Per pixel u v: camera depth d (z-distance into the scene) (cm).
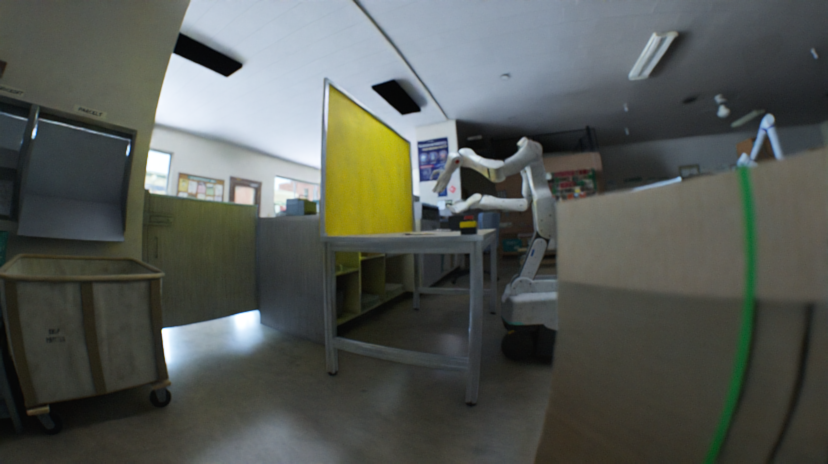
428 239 110.8
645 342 22.9
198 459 52.8
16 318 35.2
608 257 31.7
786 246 7.7
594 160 524.7
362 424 83.9
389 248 120.7
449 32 286.6
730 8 117.0
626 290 28.1
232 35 274.8
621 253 29.5
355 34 294.2
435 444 69.8
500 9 239.9
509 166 132.3
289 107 484.3
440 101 470.3
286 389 107.3
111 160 119.4
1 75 54.2
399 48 321.8
